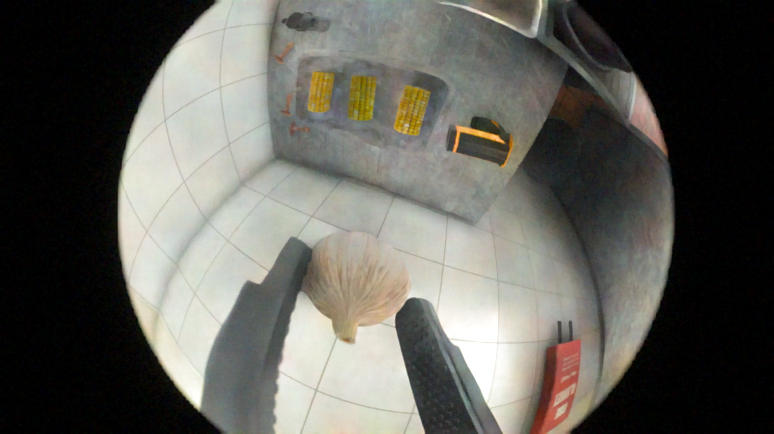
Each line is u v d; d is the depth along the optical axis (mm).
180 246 165
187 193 176
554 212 702
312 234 326
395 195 460
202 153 192
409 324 81
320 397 137
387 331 240
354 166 420
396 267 78
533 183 865
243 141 308
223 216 280
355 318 65
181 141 120
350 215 382
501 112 246
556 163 658
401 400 159
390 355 213
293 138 397
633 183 214
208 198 247
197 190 206
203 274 182
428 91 236
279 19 146
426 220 425
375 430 110
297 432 68
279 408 94
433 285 314
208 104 150
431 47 199
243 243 263
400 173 403
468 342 243
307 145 405
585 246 545
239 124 269
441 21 156
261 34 150
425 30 177
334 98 304
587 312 298
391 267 75
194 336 93
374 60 209
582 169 645
